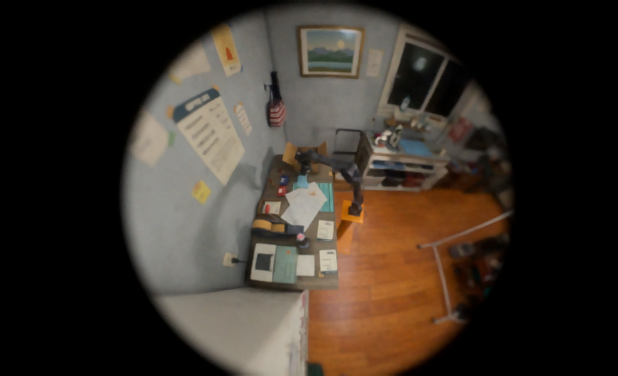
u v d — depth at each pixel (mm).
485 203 1941
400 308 1140
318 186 1052
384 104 1260
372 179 1936
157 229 237
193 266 348
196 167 386
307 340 926
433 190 2130
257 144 898
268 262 611
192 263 347
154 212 232
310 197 991
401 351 855
